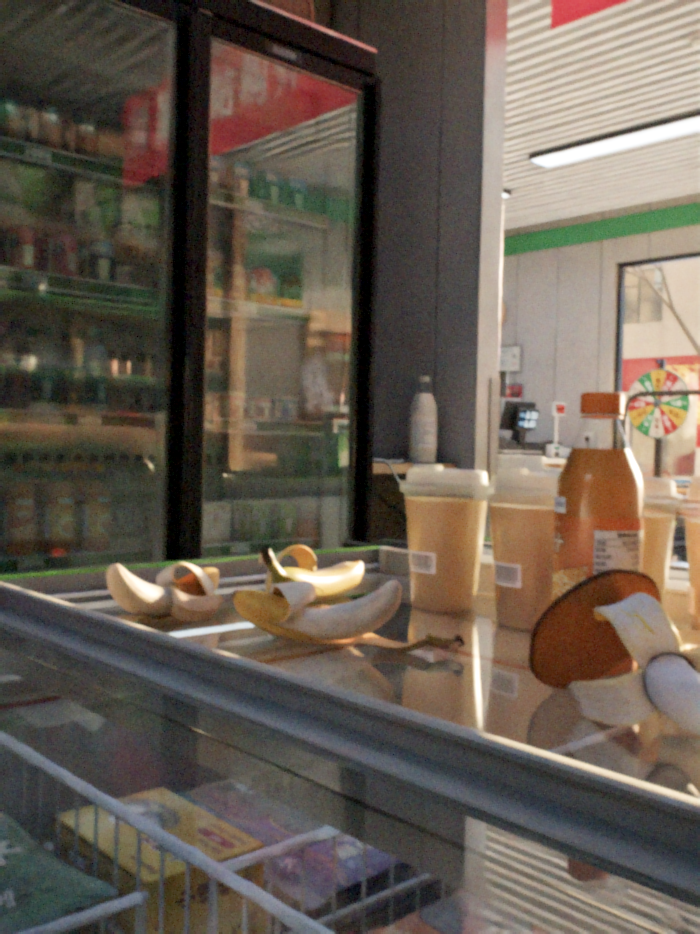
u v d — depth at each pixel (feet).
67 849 2.388
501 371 10.419
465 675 3.818
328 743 1.467
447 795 1.260
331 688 1.588
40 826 2.420
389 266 10.715
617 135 18.128
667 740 3.160
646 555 2.611
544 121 17.849
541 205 23.836
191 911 2.168
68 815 2.447
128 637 2.077
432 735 1.405
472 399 9.801
